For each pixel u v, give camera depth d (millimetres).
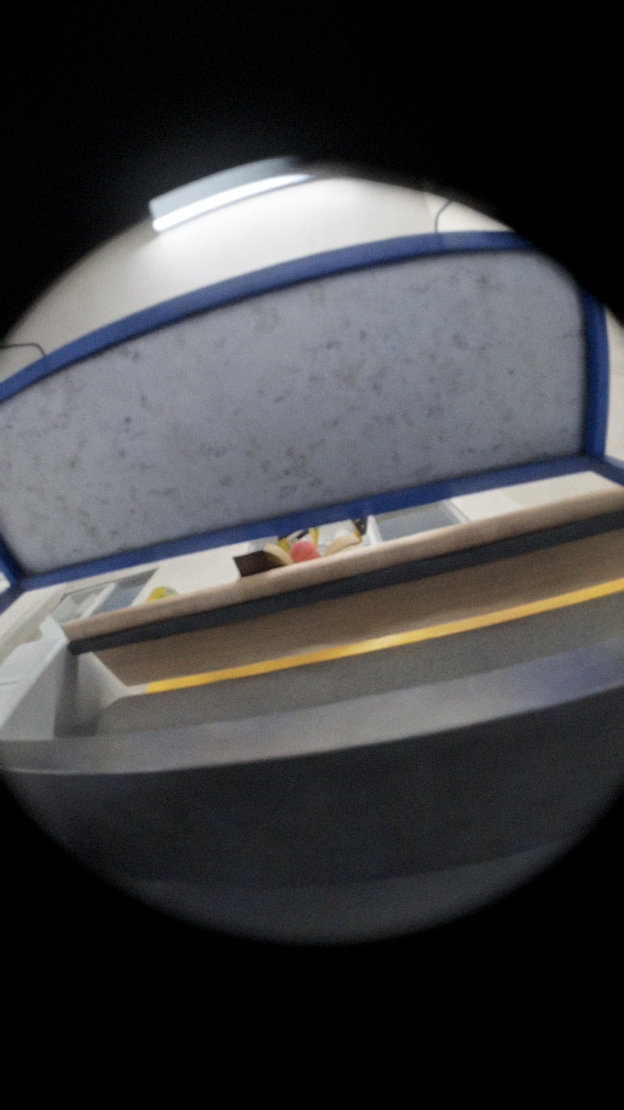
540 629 593
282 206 1705
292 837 444
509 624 638
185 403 454
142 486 515
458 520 2045
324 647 774
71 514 538
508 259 355
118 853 545
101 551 575
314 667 692
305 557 901
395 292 385
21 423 459
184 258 1853
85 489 516
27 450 481
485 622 794
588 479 1254
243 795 373
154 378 436
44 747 414
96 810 427
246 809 394
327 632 745
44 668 655
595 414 430
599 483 1193
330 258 348
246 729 366
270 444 484
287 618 716
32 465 493
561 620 595
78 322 2010
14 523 545
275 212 1725
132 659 789
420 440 480
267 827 425
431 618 727
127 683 848
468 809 401
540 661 330
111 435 474
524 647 574
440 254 357
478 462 495
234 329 408
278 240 1818
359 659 674
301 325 407
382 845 464
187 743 370
